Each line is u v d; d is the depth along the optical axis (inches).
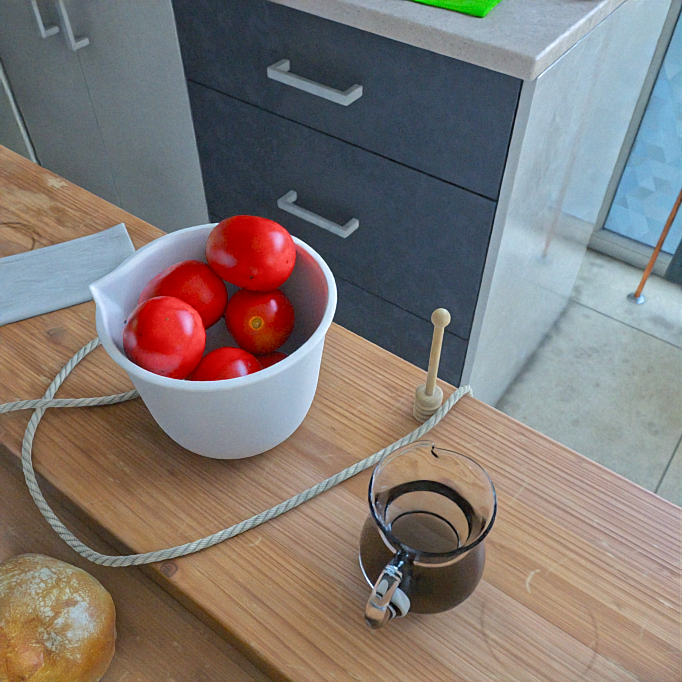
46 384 21.00
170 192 58.34
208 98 47.87
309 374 17.30
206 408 16.06
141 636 17.20
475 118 35.79
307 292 18.97
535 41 32.32
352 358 21.77
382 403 20.54
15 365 21.52
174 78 48.81
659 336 67.81
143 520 17.88
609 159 54.70
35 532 19.12
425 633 15.93
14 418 20.11
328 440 19.62
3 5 56.57
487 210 38.95
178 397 15.81
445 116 36.85
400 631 15.96
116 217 26.75
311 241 50.57
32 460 19.13
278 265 17.32
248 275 17.25
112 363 21.59
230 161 50.68
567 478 18.79
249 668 16.69
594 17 35.25
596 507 18.18
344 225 45.59
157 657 16.86
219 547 17.37
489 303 43.81
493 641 15.81
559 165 42.79
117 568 18.42
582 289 72.46
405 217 43.22
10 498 19.85
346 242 48.20
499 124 35.14
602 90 43.24
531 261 48.22
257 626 16.03
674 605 16.40
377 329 52.18
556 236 51.29
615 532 17.69
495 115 34.97
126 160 59.55
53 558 16.99
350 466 19.03
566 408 61.67
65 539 18.13
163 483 18.64
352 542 17.48
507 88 33.67
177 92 49.56
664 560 17.18
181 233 18.77
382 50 36.75
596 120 45.44
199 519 17.91
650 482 56.46
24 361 21.63
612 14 37.69
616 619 16.17
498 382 58.24
